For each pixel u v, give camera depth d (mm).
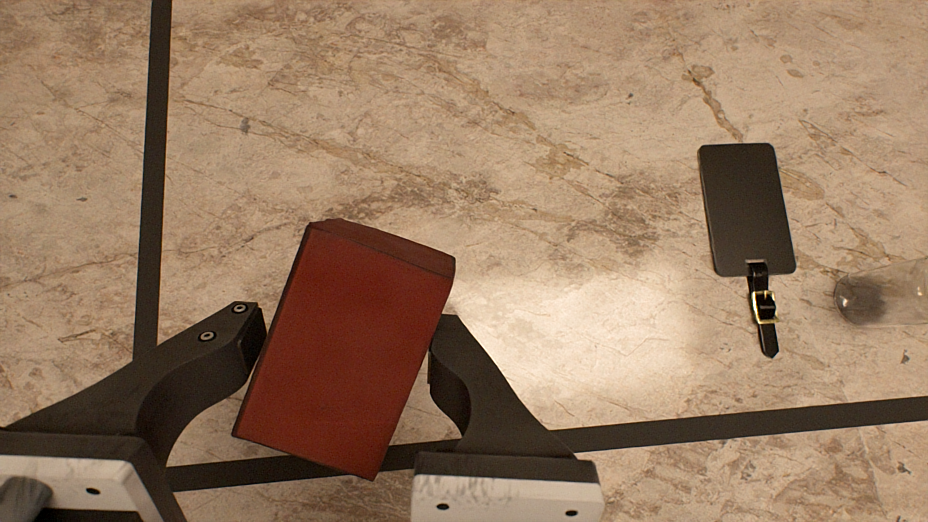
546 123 320
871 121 323
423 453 111
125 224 302
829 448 281
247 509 271
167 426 142
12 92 319
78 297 293
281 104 320
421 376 286
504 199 309
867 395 288
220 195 307
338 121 318
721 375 289
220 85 322
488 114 320
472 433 128
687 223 307
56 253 298
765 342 289
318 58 327
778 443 282
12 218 302
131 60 324
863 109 325
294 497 272
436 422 281
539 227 305
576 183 312
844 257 304
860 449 282
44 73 322
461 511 108
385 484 274
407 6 336
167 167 310
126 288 294
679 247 304
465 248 302
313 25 332
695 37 334
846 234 307
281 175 310
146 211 304
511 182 311
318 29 331
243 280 296
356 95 322
